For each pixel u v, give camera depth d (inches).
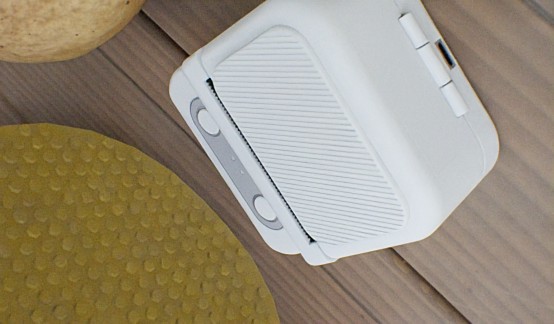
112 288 6.44
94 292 6.34
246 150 9.51
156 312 6.56
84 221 6.70
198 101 10.50
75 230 6.55
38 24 9.38
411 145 7.95
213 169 13.28
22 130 6.84
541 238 9.35
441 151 8.19
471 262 10.35
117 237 6.80
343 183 8.47
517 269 9.87
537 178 8.93
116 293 6.46
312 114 8.22
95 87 14.45
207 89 9.38
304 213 9.23
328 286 12.84
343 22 7.82
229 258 7.42
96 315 6.23
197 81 9.42
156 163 7.61
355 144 8.02
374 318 12.46
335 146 8.24
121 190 7.11
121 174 7.26
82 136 7.25
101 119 14.94
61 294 6.14
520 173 9.05
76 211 6.68
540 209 9.13
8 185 6.44
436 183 8.04
